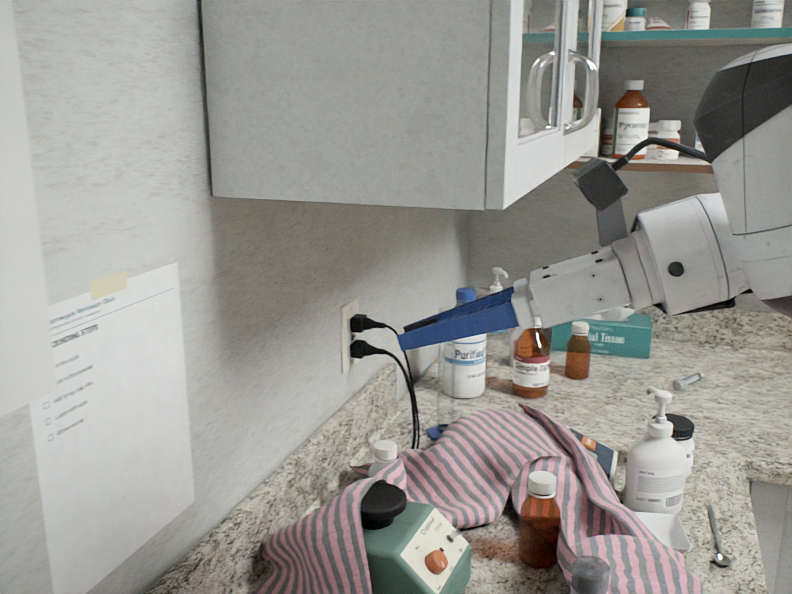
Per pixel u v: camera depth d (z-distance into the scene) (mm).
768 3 1571
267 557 988
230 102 819
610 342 1803
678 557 941
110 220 709
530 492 994
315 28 768
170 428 826
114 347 728
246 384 976
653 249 595
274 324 1034
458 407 1515
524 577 985
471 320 640
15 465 627
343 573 884
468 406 1519
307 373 1147
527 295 675
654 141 632
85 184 674
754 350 1832
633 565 892
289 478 1062
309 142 799
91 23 664
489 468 1147
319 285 1160
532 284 623
